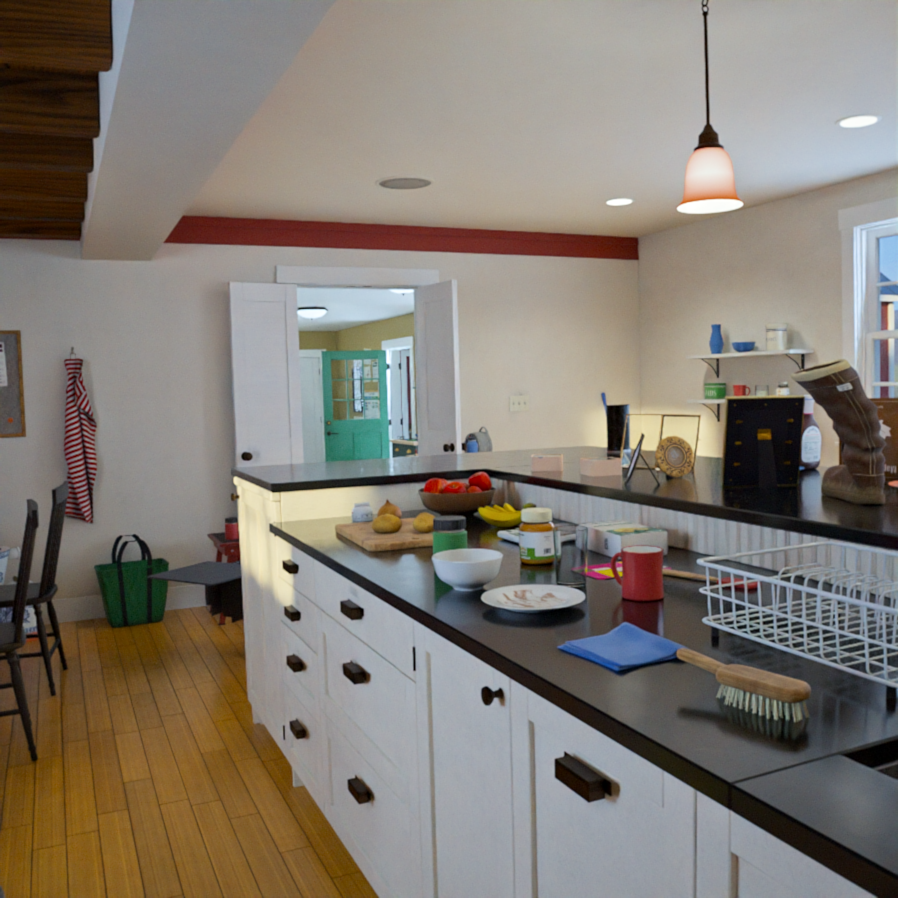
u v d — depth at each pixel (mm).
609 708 1168
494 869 1558
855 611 1603
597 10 2619
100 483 5362
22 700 3243
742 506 2069
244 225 5629
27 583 3242
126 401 5402
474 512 2933
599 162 4470
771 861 913
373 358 11975
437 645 1715
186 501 5575
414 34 2767
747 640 1450
